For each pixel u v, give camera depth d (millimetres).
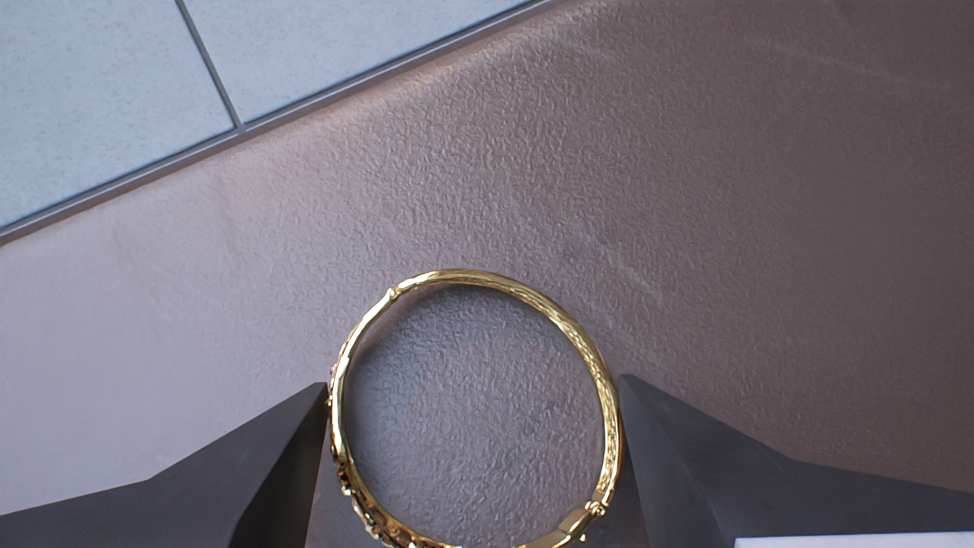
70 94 842
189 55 857
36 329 143
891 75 162
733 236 156
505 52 155
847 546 80
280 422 119
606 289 153
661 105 157
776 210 157
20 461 141
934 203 160
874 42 162
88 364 143
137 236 146
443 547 145
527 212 153
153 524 86
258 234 148
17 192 829
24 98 838
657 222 155
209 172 149
